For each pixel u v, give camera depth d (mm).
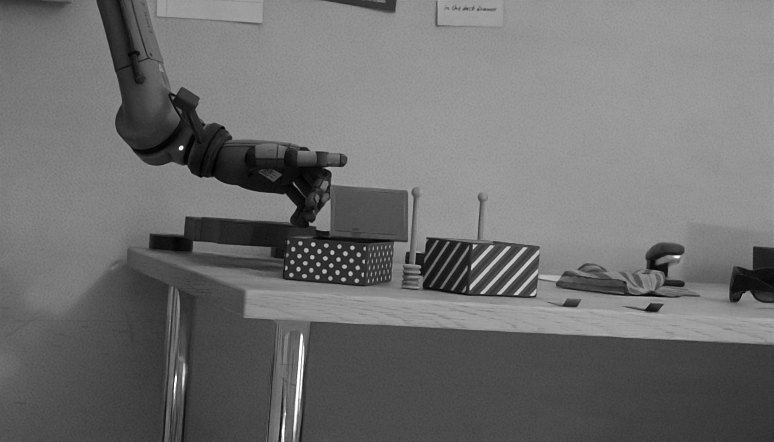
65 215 2520
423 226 2670
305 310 1841
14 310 2505
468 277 2003
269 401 1898
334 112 2624
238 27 2579
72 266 2525
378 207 2146
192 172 2176
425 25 2658
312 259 2033
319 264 2031
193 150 2159
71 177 2520
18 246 2503
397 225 2149
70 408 2532
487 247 2012
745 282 2215
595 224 2748
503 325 1903
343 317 1853
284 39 2599
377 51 2639
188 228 2412
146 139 2155
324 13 2614
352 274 2024
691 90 2784
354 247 2024
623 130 2755
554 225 2729
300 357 1892
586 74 2734
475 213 2692
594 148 2742
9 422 2509
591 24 2733
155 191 2554
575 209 2737
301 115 2610
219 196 2581
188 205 2569
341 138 2629
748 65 2810
